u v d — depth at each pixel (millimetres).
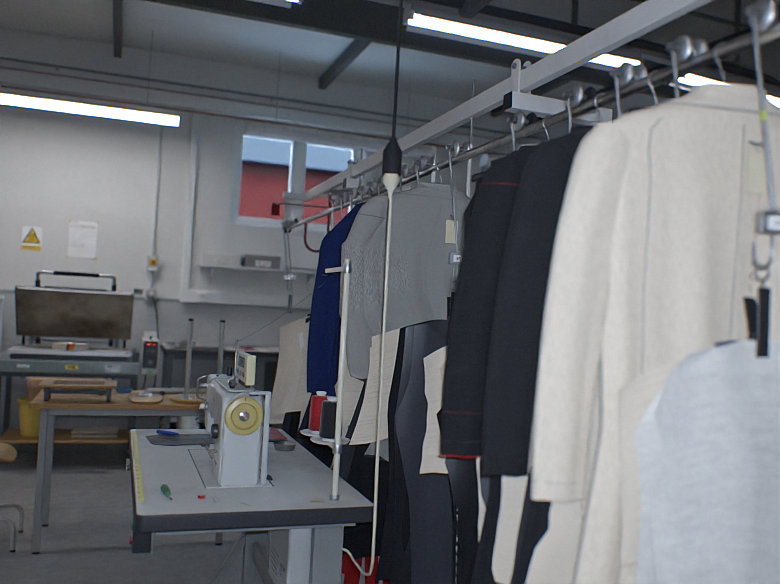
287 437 2738
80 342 5909
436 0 4061
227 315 6322
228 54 6114
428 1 4061
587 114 2228
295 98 6548
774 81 4930
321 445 2779
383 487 2409
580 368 1177
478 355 1495
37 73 5813
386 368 2208
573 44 1898
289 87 6530
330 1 5210
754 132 1226
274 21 5091
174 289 6170
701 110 1210
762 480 1129
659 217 1198
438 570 2165
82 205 5924
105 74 5936
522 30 4277
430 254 2334
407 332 2175
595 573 1172
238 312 6355
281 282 6489
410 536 2152
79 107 5121
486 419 1337
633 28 1670
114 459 5691
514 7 7338
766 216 1129
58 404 3515
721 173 1211
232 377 2319
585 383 1188
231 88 6351
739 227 1218
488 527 1498
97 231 5962
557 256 1186
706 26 8204
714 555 1109
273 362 6005
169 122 5375
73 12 5346
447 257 2345
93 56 5961
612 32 1744
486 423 1337
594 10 7675
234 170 6434
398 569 2162
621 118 1205
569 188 1196
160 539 3851
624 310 1183
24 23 5607
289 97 6529
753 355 1151
